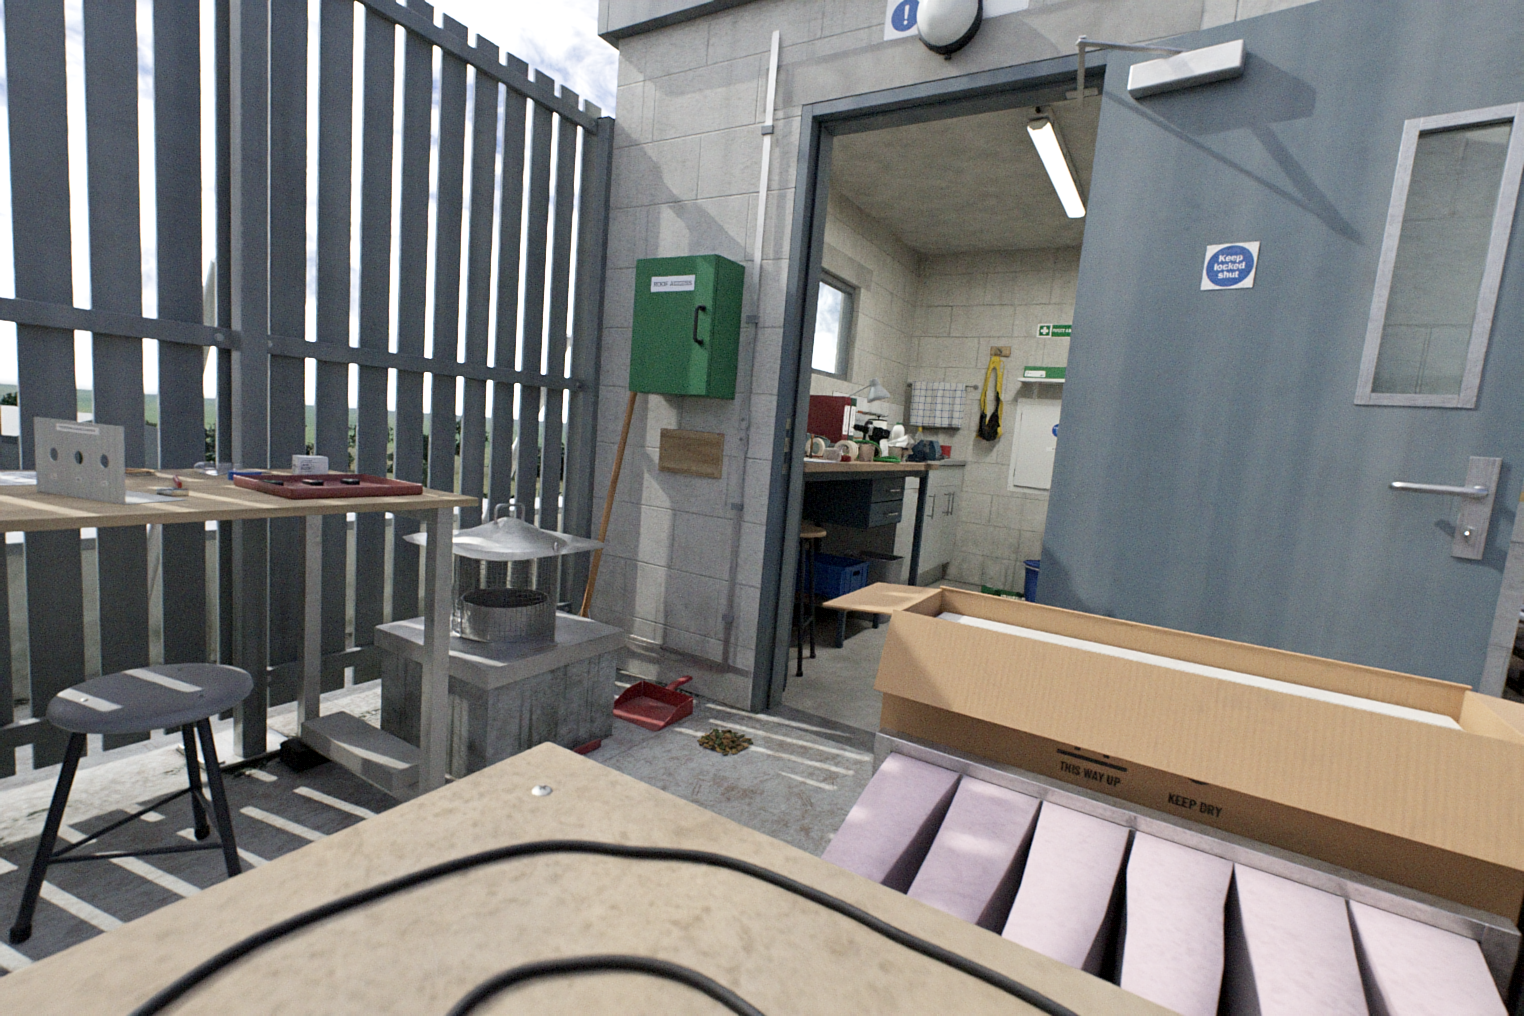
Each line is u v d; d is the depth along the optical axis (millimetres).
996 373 5021
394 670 2024
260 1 1685
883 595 1062
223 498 1269
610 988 229
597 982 231
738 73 2393
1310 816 714
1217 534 1656
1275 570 1587
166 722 1233
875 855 688
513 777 355
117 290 1603
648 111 2602
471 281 2364
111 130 1559
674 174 2557
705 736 2269
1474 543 1379
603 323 2778
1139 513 1759
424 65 2132
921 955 256
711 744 2219
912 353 5334
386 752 1705
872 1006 231
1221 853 712
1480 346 1366
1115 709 784
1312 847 715
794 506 2485
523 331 2578
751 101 2373
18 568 2106
